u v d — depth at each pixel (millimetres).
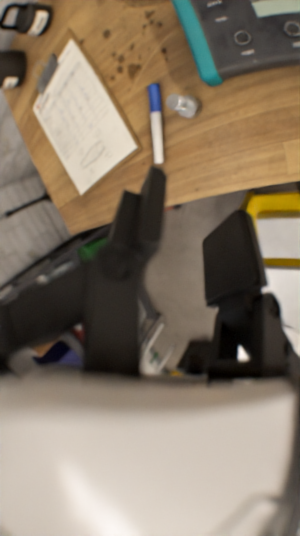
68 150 365
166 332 2498
